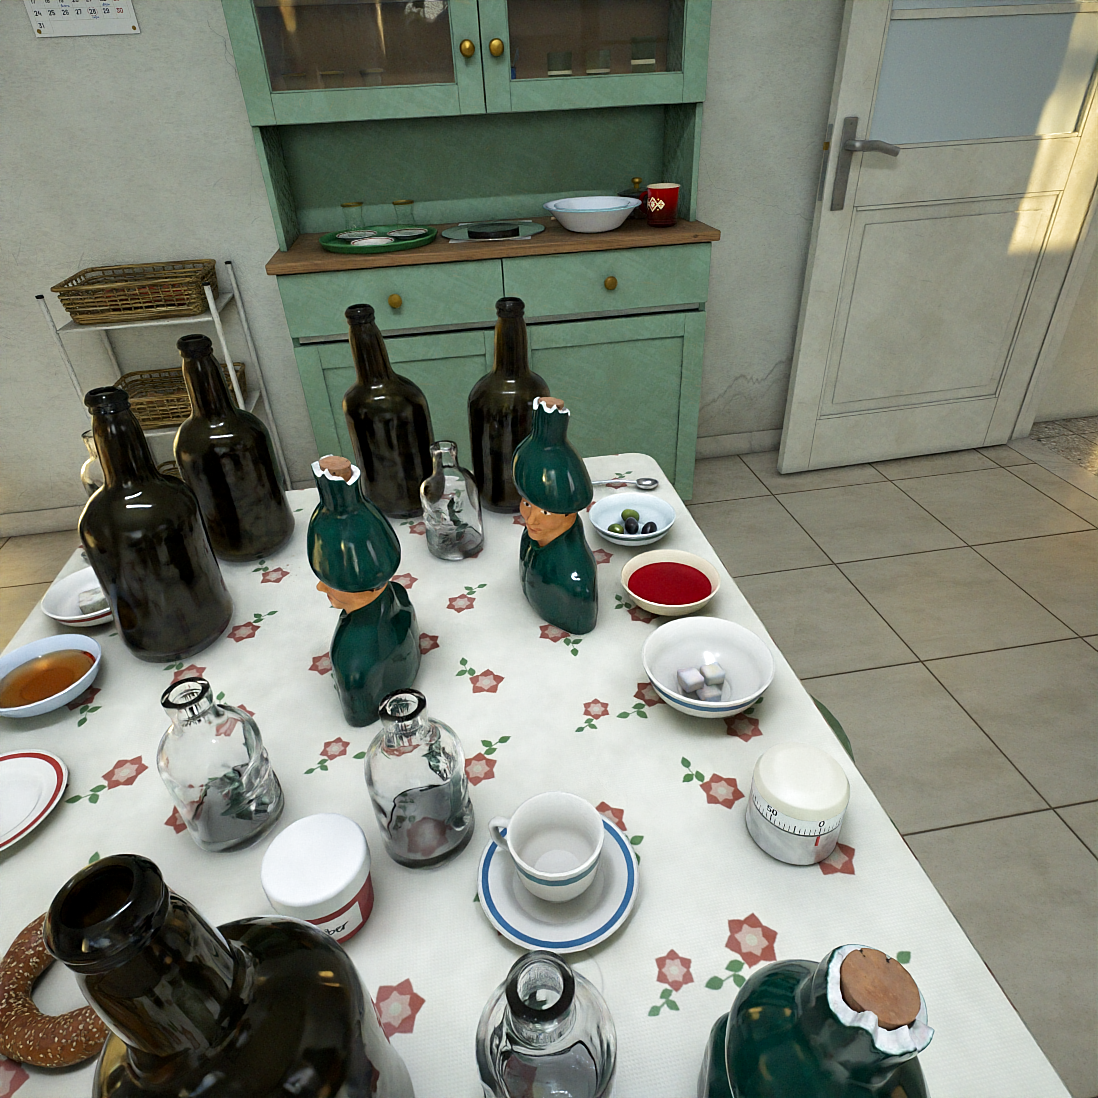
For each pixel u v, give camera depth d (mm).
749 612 716
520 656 676
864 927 450
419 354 1883
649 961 438
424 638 703
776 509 2343
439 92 1681
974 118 2023
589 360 1976
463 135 1984
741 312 2400
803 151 2160
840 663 1727
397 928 462
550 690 636
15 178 1881
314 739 600
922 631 1813
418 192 2041
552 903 468
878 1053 210
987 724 1551
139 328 2125
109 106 1833
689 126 1863
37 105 1808
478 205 2084
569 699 626
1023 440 2688
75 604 758
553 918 459
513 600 749
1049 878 1255
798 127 2122
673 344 1990
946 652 1745
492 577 785
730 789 541
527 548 714
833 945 442
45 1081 398
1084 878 1252
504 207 2098
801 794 462
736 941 446
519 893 474
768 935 449
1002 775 1439
